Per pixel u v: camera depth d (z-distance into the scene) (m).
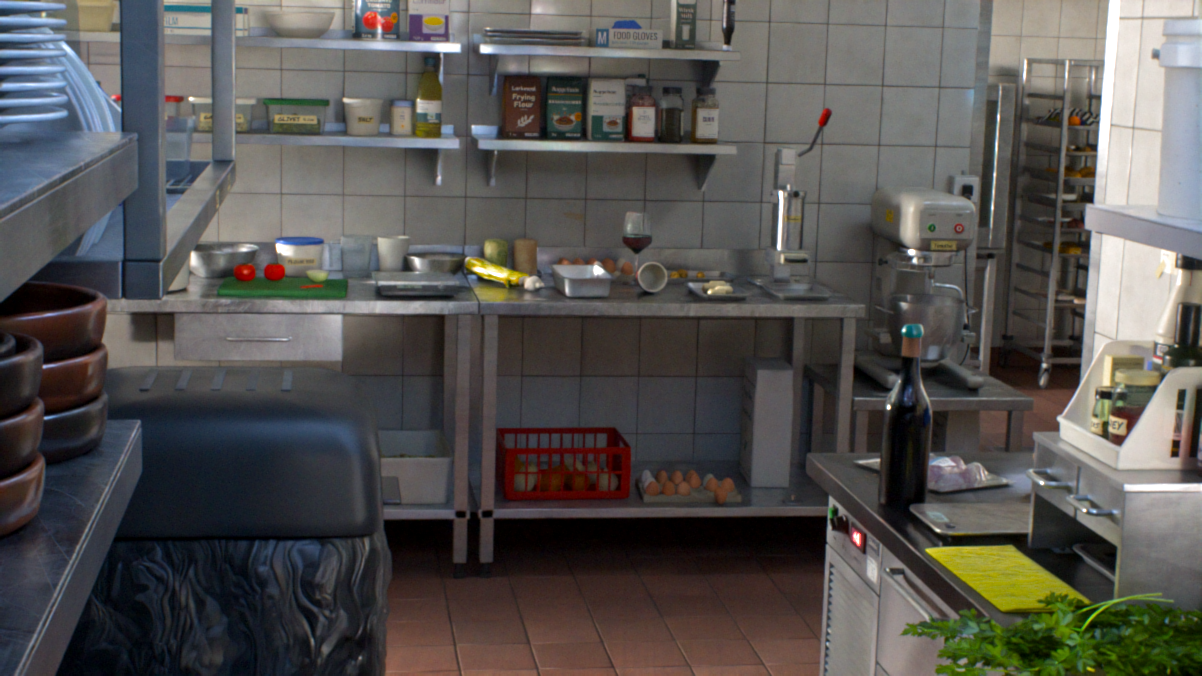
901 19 6.197
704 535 6.196
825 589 3.393
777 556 5.967
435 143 5.743
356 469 2.412
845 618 3.269
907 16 6.198
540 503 5.682
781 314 5.589
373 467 2.428
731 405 6.346
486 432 5.549
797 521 6.413
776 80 6.171
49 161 1.133
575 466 5.714
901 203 5.894
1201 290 2.608
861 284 6.339
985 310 8.836
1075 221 9.229
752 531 6.263
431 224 6.086
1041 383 9.036
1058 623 2.132
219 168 2.510
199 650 2.412
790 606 5.444
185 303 5.322
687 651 5.018
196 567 2.399
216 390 2.488
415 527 6.182
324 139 5.691
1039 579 2.581
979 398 5.818
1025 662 2.121
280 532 2.406
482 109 6.044
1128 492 2.426
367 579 2.449
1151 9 3.346
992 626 2.183
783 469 5.963
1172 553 2.450
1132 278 3.418
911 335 2.935
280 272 5.614
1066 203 8.895
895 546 2.826
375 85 5.981
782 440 5.945
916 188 6.150
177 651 2.410
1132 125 3.422
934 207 5.797
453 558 5.605
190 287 5.556
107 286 1.514
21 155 1.175
